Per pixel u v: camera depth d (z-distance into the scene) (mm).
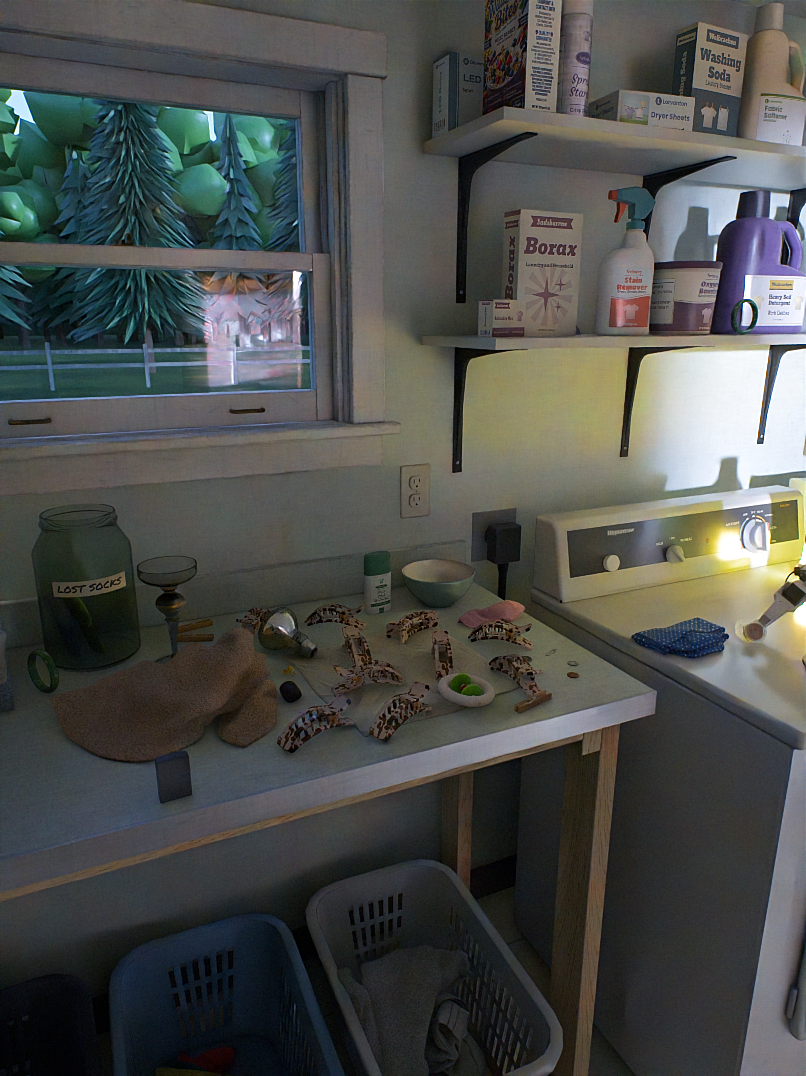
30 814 883
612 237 1653
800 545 1823
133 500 1367
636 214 1423
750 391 1946
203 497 1420
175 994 1670
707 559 1700
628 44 1551
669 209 1697
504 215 1390
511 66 1217
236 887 1671
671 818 1313
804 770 1095
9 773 963
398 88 1379
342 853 1771
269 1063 1549
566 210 1588
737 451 1981
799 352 1985
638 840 1401
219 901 1662
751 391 1948
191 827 893
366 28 1330
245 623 1356
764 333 1616
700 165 1513
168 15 1182
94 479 1315
